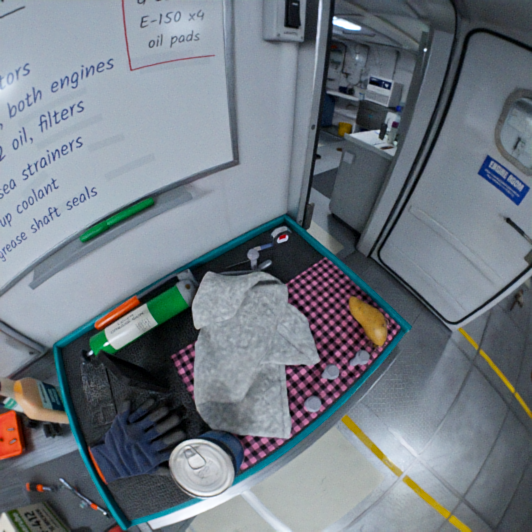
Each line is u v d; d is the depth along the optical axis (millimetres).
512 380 974
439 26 428
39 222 204
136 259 396
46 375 339
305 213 602
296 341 386
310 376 361
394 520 535
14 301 219
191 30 174
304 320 419
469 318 1162
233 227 530
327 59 320
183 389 336
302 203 561
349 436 965
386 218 1449
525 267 695
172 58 193
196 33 181
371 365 371
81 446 211
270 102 347
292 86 344
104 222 266
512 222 669
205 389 301
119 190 280
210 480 173
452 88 633
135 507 167
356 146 1472
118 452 223
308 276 502
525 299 1480
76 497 159
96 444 227
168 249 439
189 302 411
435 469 719
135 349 374
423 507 546
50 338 325
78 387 299
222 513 643
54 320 315
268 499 725
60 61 98
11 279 195
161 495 199
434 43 523
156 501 188
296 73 325
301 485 784
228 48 221
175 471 174
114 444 232
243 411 308
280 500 721
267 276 463
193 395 330
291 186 542
